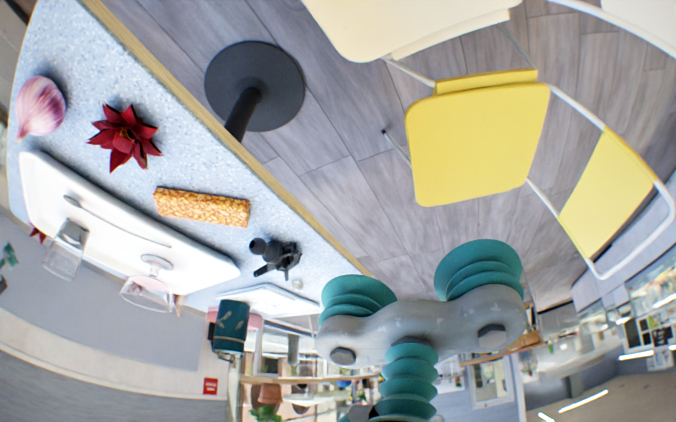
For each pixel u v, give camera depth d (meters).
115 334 0.884
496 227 1.716
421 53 0.739
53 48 0.092
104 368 0.789
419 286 2.749
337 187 1.353
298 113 0.968
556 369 4.626
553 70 0.678
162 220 0.308
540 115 0.437
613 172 0.294
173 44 0.659
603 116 0.779
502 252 0.068
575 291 3.498
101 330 0.824
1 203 0.473
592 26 0.441
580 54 0.570
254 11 0.612
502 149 0.539
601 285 2.381
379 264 2.192
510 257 0.068
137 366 0.958
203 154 0.218
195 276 0.472
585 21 0.440
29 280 0.554
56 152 0.183
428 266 2.272
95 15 0.091
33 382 0.424
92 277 0.857
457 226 1.693
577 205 0.441
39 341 0.536
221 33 0.661
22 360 0.420
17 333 0.444
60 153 0.186
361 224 1.655
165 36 0.626
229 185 0.256
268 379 1.439
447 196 0.701
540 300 4.450
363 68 0.805
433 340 0.063
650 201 1.333
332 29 0.338
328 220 1.612
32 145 0.163
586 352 4.662
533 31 0.571
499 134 0.501
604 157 0.308
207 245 0.366
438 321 0.061
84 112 0.154
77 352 0.695
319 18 0.322
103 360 0.803
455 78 0.422
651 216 1.306
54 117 0.125
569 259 2.452
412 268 2.295
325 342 0.078
